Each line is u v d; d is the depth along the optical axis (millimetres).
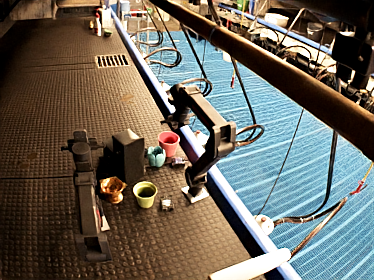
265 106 3548
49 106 1596
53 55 2443
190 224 892
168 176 1151
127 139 1067
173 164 1205
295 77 493
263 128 1682
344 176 2144
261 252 723
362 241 1349
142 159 1091
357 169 2212
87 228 577
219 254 754
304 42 3646
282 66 536
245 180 2211
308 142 2752
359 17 386
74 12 4972
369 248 1258
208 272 678
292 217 1158
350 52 397
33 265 587
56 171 1075
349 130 354
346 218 1630
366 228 1464
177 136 1308
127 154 1015
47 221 797
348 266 1164
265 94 3885
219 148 821
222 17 5706
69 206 898
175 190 1068
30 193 909
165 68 4586
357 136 337
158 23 7607
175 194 1045
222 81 4244
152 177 1135
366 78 389
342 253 1300
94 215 623
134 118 1590
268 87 4119
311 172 2270
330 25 4932
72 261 655
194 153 1273
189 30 7099
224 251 767
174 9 1102
